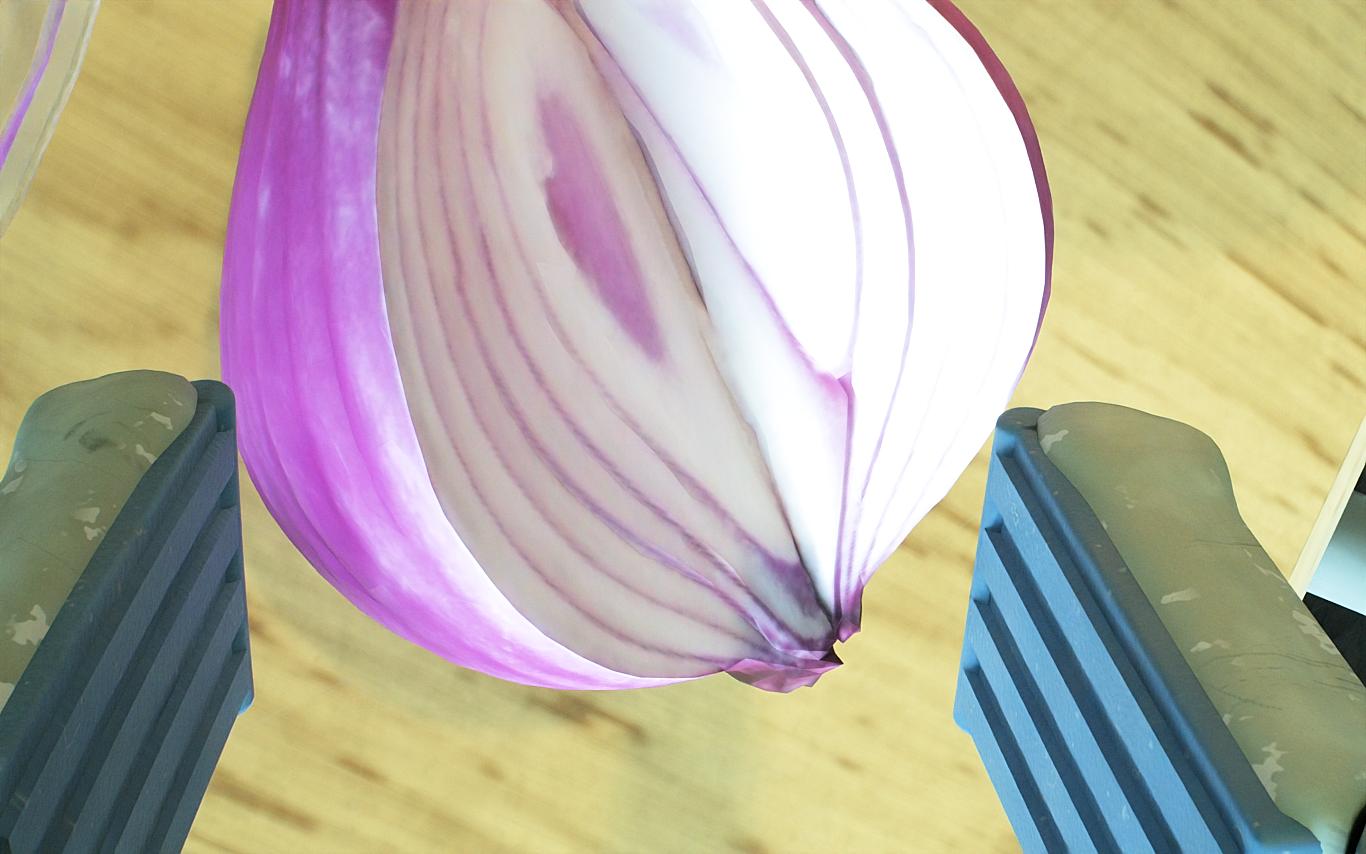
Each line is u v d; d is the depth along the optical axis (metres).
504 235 0.139
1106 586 0.103
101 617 0.086
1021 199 0.155
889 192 0.154
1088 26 0.223
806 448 0.167
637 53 0.149
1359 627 1.272
